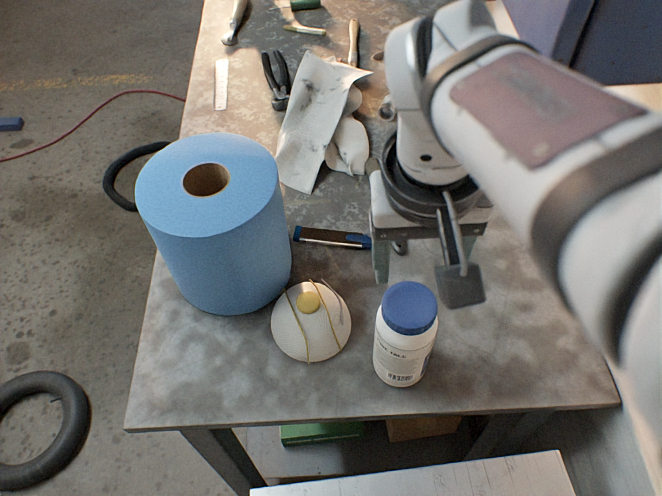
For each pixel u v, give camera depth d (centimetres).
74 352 172.4
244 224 61.3
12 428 158.0
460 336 72.4
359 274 79.2
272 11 125.5
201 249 62.0
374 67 110.4
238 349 72.6
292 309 69.2
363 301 76.4
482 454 102.1
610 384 67.5
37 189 218.2
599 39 29.2
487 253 80.6
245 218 61.4
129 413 67.8
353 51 112.3
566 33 29.0
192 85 109.3
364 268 79.9
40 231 204.4
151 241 199.1
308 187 89.8
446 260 30.7
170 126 238.9
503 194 15.3
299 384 69.2
